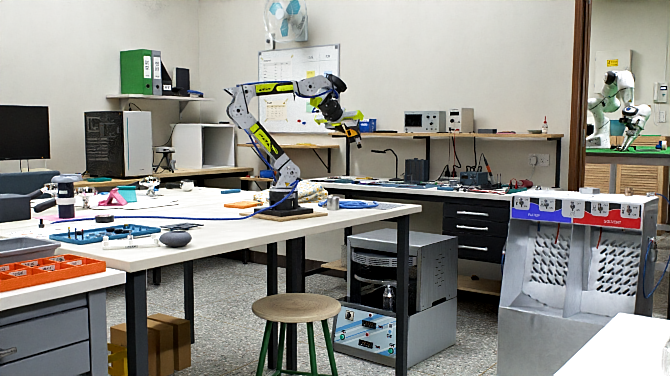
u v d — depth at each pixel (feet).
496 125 12.620
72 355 4.338
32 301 3.984
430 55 13.345
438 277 9.959
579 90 11.707
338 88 6.939
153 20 16.151
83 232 5.596
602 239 7.740
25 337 4.064
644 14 21.931
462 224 11.066
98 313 4.479
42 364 4.168
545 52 11.951
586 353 2.903
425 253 9.606
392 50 13.868
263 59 16.003
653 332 3.207
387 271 10.274
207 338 10.773
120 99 15.505
